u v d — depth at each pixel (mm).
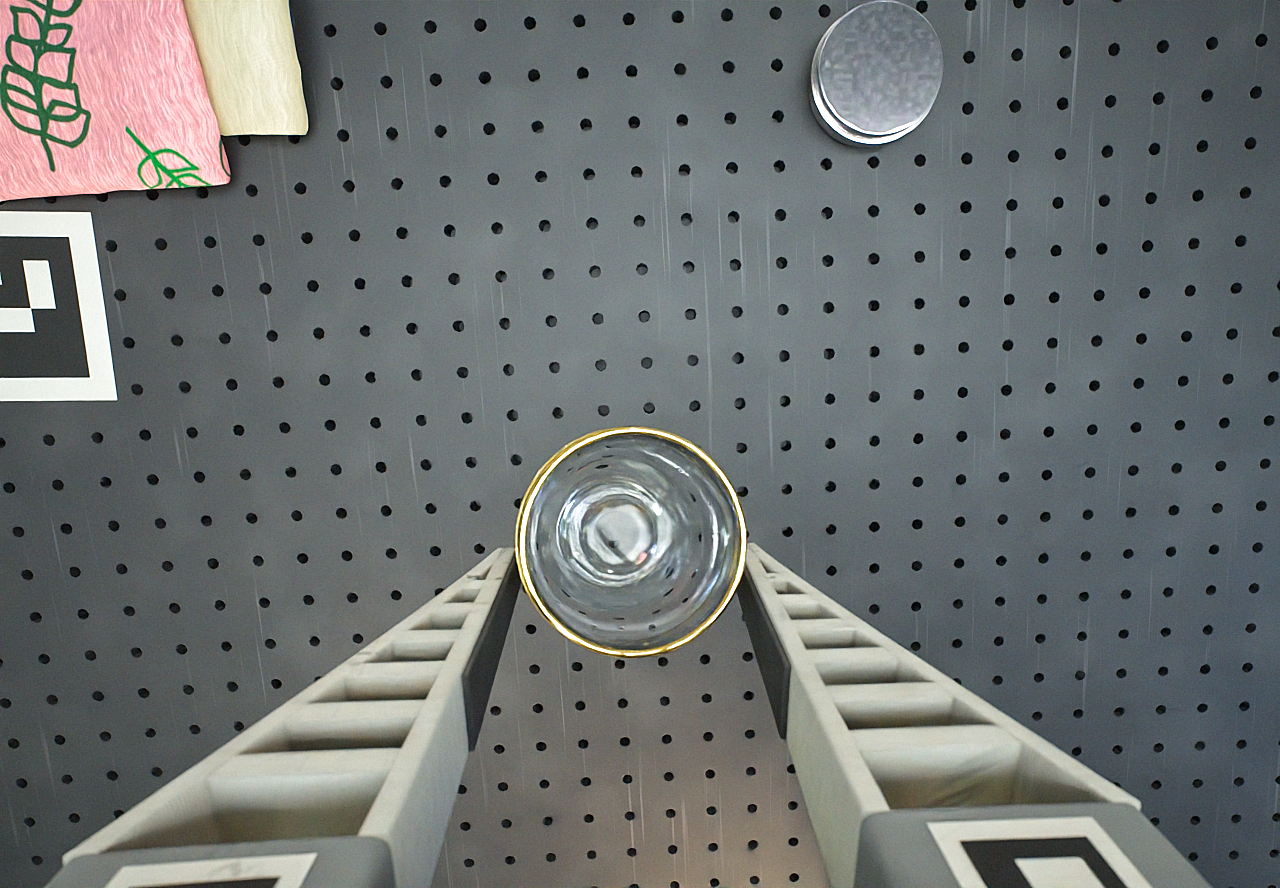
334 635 363
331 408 344
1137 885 60
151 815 68
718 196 333
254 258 331
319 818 76
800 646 101
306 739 84
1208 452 360
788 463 355
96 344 336
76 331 334
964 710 87
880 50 303
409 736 80
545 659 368
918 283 342
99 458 345
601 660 369
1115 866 62
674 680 372
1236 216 341
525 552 115
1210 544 368
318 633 363
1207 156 336
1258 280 346
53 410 340
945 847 64
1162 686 381
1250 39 328
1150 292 346
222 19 289
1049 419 355
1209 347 351
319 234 330
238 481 349
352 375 342
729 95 325
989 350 348
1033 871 61
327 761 76
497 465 351
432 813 79
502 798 381
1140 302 347
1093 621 374
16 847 377
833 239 337
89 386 339
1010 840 64
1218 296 347
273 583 358
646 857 389
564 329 341
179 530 352
